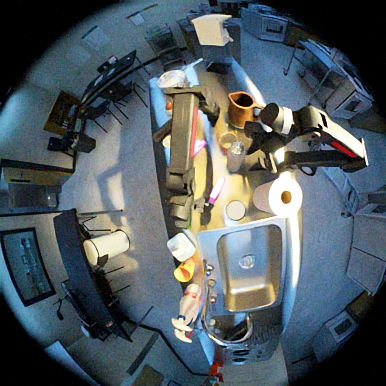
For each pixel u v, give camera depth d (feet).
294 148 4.026
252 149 1.260
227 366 2.248
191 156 0.979
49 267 3.872
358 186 2.736
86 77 4.604
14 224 2.067
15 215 2.232
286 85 3.773
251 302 1.945
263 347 1.509
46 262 3.789
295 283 1.562
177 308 5.405
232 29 1.811
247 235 2.420
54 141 5.187
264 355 1.461
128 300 6.335
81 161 7.393
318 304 3.178
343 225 3.179
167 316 5.592
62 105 4.827
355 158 0.431
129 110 6.129
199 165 2.037
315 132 0.510
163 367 3.434
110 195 6.334
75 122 6.656
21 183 3.786
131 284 6.137
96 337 3.192
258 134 0.856
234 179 1.903
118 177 6.166
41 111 3.250
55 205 8.236
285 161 1.358
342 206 3.240
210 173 1.994
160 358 3.950
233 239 2.493
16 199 3.537
